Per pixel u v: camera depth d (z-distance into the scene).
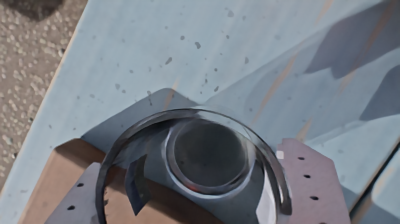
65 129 0.149
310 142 0.136
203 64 0.138
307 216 0.079
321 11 0.129
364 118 0.132
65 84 0.147
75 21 0.924
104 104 0.145
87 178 0.100
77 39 0.143
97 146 0.149
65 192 0.131
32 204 0.134
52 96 0.148
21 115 0.985
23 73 0.966
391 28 0.126
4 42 0.960
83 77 0.145
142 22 0.138
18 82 0.972
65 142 0.137
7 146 1.004
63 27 0.932
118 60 0.142
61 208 0.087
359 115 0.132
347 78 0.131
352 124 0.133
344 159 0.135
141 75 0.142
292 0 0.130
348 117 0.133
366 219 0.137
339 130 0.134
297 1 0.130
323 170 0.098
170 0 0.136
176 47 0.138
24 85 0.970
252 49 0.134
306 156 0.106
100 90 0.145
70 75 0.146
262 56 0.134
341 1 0.127
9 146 1.003
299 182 0.092
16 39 0.954
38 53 0.952
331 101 0.133
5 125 0.996
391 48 0.127
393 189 0.134
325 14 0.129
